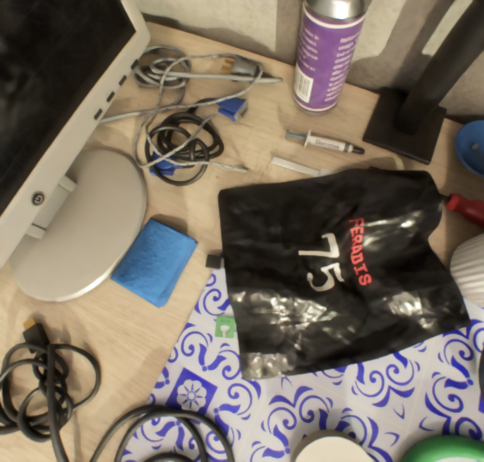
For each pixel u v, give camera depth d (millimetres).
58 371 330
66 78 296
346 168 395
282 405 316
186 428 315
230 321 344
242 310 333
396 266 347
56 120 304
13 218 298
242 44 490
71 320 360
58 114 304
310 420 309
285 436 306
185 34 489
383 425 303
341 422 307
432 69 303
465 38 263
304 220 370
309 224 366
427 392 309
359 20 290
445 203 362
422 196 319
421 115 356
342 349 326
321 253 336
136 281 351
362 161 397
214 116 429
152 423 319
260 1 404
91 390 334
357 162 397
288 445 304
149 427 318
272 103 435
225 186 399
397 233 331
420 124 375
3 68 246
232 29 471
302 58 350
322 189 381
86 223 379
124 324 354
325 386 318
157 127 394
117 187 395
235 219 376
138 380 334
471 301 320
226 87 449
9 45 245
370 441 299
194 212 391
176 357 338
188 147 393
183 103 446
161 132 400
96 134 440
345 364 316
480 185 375
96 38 308
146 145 392
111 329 353
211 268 360
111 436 314
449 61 284
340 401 313
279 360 327
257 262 356
